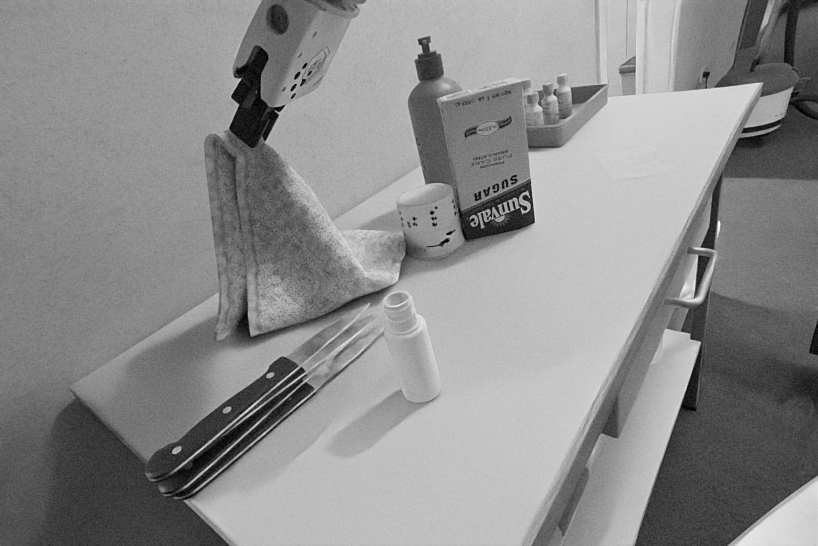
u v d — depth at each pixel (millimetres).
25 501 512
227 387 442
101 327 533
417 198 564
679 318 1363
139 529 605
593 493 894
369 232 590
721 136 702
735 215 2100
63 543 546
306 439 363
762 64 2612
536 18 1218
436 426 344
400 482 311
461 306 470
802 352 1379
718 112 797
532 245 545
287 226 501
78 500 546
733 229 2007
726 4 3233
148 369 501
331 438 358
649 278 441
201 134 588
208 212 611
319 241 487
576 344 386
